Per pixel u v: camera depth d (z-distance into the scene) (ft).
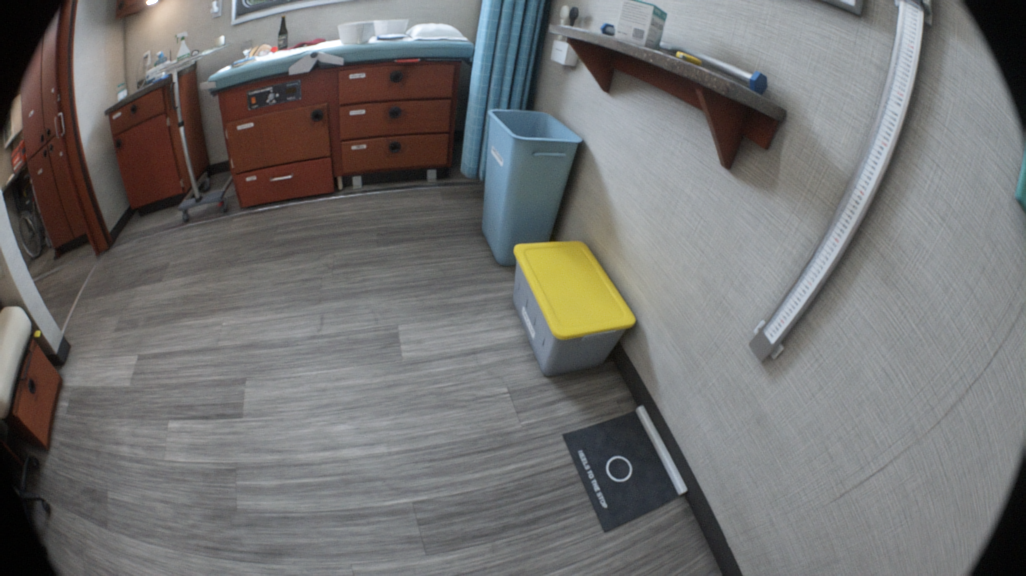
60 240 2.778
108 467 1.500
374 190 5.931
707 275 2.546
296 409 2.932
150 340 2.869
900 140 0.840
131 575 0.832
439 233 5.244
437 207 5.757
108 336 2.587
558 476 2.936
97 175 2.934
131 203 4.092
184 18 3.095
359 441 2.869
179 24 3.113
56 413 1.266
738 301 2.268
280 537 2.011
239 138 4.222
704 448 2.639
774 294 1.948
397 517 2.443
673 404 3.044
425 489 2.676
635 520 2.657
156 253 3.955
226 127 3.975
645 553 2.414
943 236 0.691
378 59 4.360
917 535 0.531
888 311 1.109
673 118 2.569
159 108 3.368
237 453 2.414
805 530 1.483
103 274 3.261
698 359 2.716
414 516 2.481
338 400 3.116
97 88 2.035
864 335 1.278
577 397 3.583
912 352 0.934
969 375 0.496
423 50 4.451
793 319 1.733
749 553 1.950
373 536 2.272
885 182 1.020
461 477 2.814
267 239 4.626
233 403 2.759
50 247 2.978
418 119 5.315
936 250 0.752
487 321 4.157
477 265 4.840
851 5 0.691
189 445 2.250
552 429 3.284
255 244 4.506
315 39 4.679
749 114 1.798
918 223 0.851
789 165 1.661
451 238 5.194
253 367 3.120
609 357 4.021
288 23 4.594
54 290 2.410
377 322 3.891
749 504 2.071
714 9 1.760
